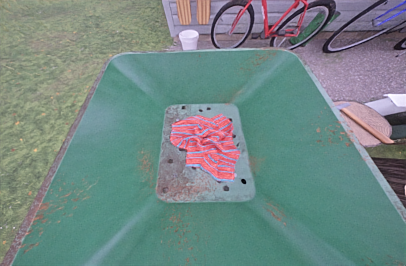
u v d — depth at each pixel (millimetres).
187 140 418
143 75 368
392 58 1204
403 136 584
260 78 375
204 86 418
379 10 1097
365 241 167
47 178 173
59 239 170
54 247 165
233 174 376
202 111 496
